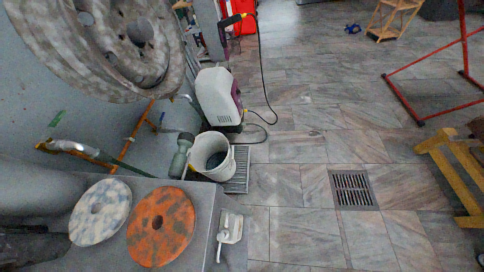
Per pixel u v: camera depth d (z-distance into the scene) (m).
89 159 0.425
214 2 1.613
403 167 0.998
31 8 0.228
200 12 1.689
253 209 1.024
